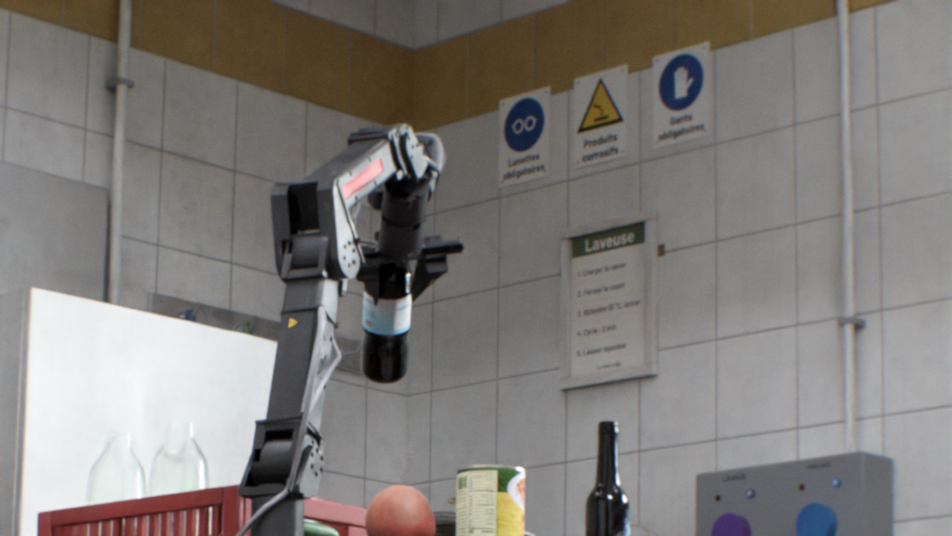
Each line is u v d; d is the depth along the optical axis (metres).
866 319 4.737
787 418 4.851
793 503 4.693
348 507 3.320
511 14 5.543
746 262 4.971
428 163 3.226
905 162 4.709
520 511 2.791
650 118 5.204
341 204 2.980
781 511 4.711
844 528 4.599
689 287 5.074
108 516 3.350
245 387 4.377
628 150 5.239
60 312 4.118
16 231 4.874
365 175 3.080
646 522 5.086
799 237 4.879
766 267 4.932
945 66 4.663
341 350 5.499
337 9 5.609
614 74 5.287
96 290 4.996
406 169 3.173
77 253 4.971
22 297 4.098
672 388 5.077
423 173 3.237
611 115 5.280
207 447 4.307
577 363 5.266
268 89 5.444
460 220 5.587
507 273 5.460
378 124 5.664
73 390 4.122
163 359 4.258
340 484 5.483
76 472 4.111
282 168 5.451
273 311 5.396
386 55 5.700
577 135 5.347
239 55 5.393
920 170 4.681
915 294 4.659
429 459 5.571
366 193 3.079
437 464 5.551
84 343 4.146
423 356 5.624
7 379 4.101
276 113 5.454
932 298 4.630
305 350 2.937
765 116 4.976
